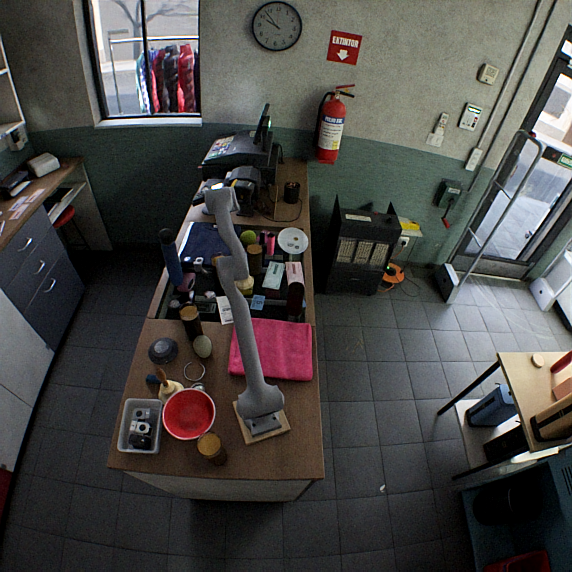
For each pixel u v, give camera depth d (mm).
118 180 1921
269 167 1588
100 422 1531
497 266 2945
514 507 1421
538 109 1675
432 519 1532
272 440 833
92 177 1858
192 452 767
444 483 1677
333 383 1996
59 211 1596
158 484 938
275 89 1598
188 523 1325
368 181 2158
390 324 2394
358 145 1931
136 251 2422
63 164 1613
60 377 1625
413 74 1553
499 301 2831
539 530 1252
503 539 1417
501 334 2550
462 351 2350
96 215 2079
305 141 1888
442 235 2598
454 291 2566
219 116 1690
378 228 1955
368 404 1942
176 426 771
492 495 1404
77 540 1113
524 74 1478
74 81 1313
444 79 1569
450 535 1479
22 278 1293
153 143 1758
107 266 2263
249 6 1202
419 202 2320
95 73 1381
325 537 1407
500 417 1586
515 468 1784
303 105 1693
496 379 2232
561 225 2518
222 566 1228
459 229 2549
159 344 923
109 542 1159
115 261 2315
